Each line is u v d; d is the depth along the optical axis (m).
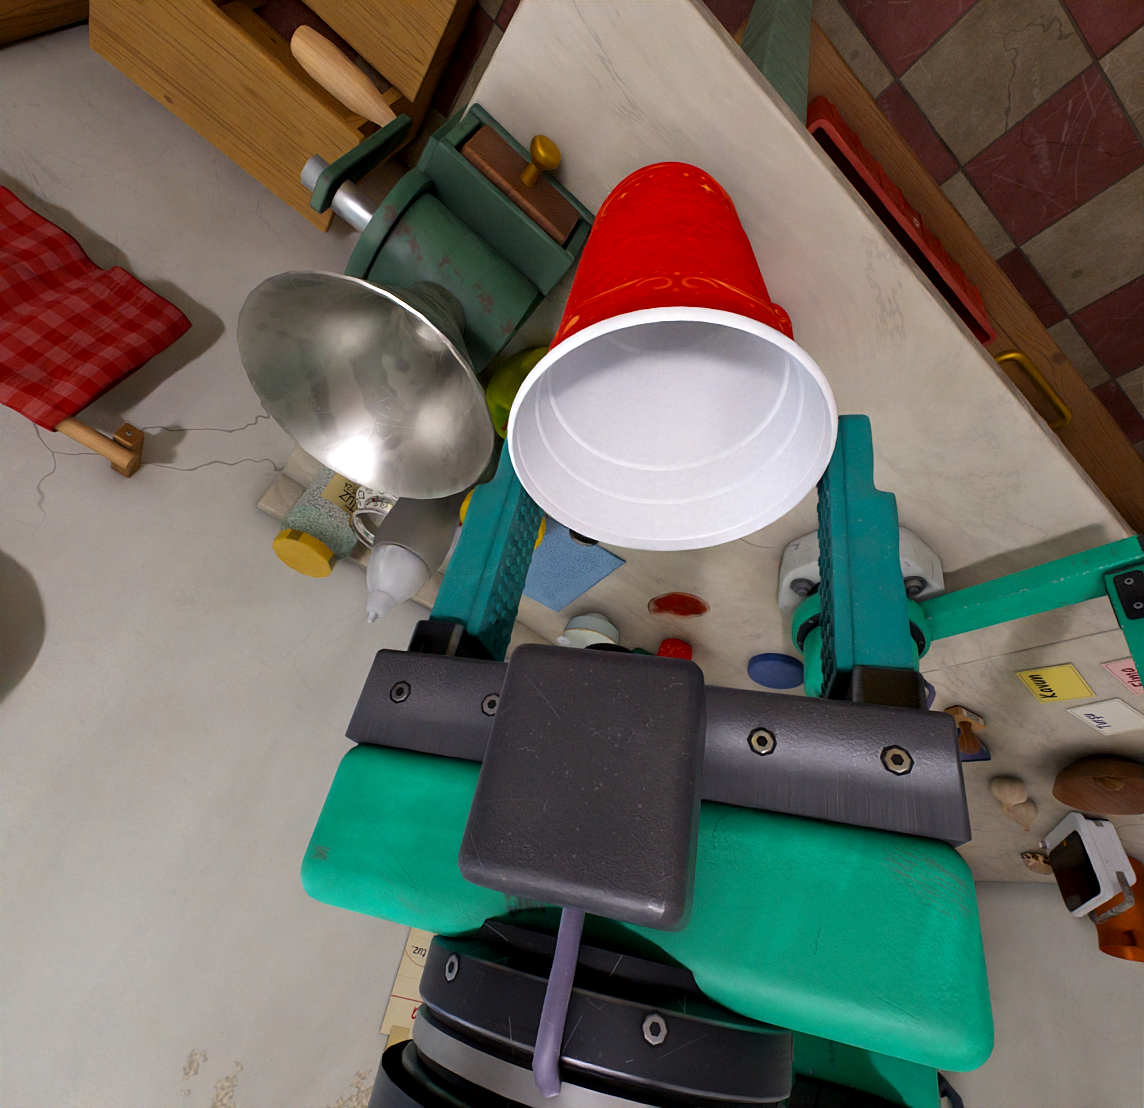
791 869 0.091
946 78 0.999
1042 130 1.016
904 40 0.978
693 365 0.210
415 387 0.429
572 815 0.082
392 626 0.914
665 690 0.089
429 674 0.124
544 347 0.571
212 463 0.848
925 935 0.083
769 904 0.089
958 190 1.109
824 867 0.090
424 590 0.944
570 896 0.078
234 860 0.692
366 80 0.458
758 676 0.932
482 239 0.433
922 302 0.473
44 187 0.856
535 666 0.096
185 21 0.853
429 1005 0.094
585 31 0.401
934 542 0.654
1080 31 0.920
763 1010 0.084
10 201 0.733
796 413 0.154
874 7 0.958
